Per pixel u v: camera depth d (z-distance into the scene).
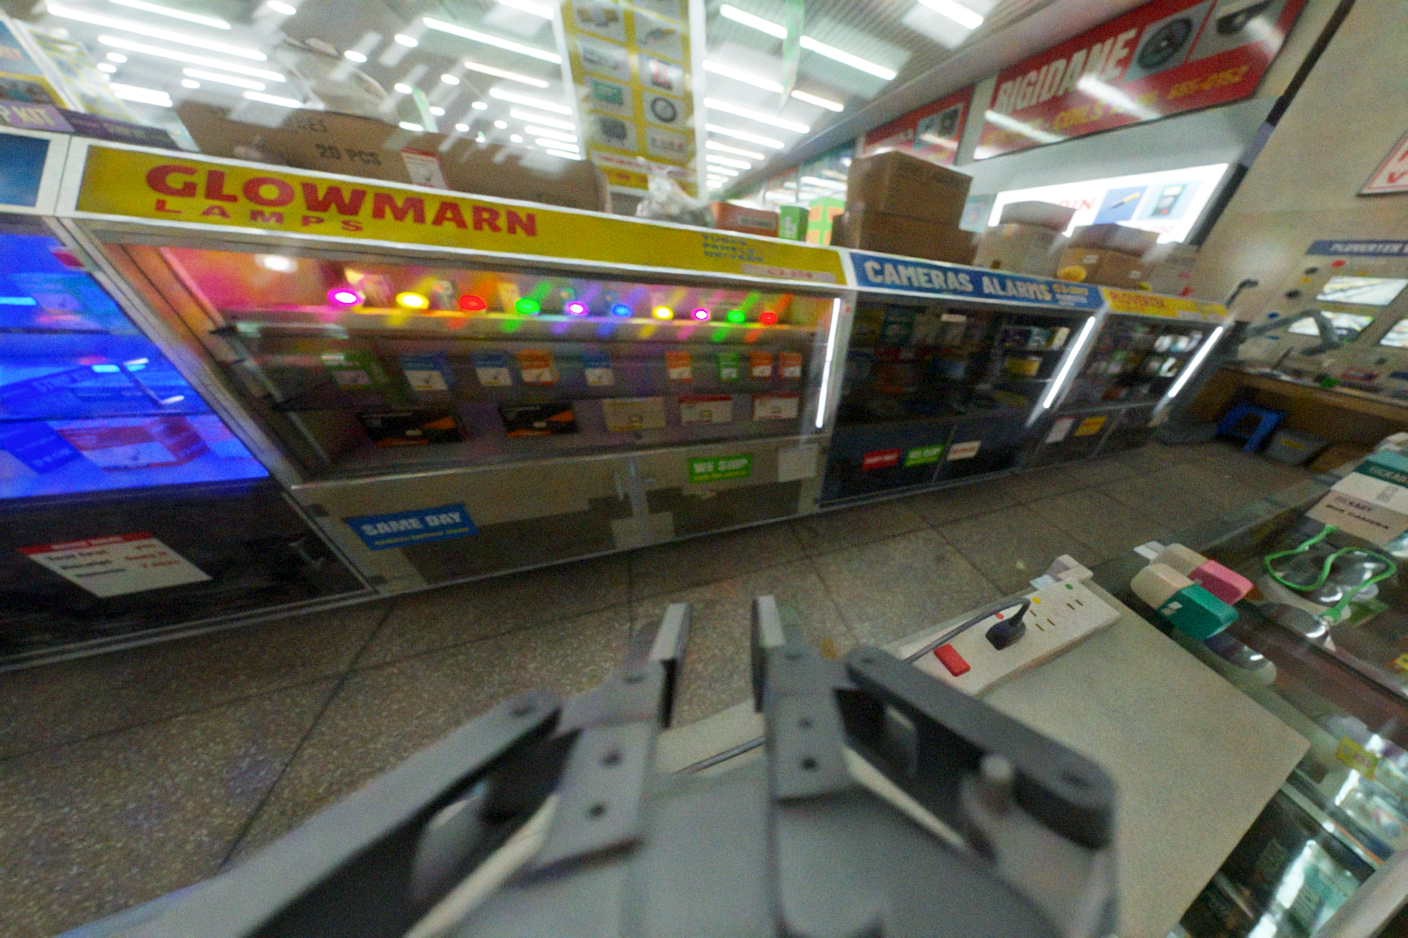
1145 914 0.200
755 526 1.632
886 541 1.638
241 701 0.870
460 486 0.996
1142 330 1.991
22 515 0.717
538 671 1.000
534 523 1.144
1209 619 0.372
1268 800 0.254
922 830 0.056
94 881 0.626
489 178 0.891
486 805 0.070
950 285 1.345
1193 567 0.439
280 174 0.678
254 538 0.894
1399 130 2.722
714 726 0.257
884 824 0.057
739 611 1.236
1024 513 1.963
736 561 1.435
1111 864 0.059
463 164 0.865
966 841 0.064
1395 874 0.225
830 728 0.069
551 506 1.135
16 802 0.695
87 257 0.588
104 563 0.808
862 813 0.051
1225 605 0.379
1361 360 2.977
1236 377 3.192
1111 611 0.359
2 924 0.582
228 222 0.633
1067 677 0.318
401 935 0.055
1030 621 0.338
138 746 0.782
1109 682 0.318
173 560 0.854
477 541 1.102
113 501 0.757
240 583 0.935
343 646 1.003
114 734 0.794
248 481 0.837
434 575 1.107
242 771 0.765
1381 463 0.720
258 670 0.931
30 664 0.880
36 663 0.884
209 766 0.766
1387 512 0.588
